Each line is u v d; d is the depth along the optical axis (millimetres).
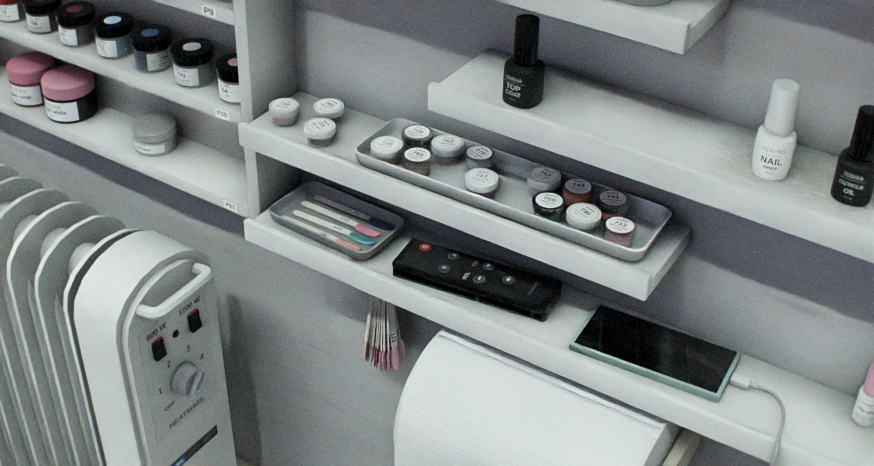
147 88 1239
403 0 1081
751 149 913
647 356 1039
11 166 1627
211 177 1286
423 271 1121
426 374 1101
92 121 1384
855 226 814
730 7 900
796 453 944
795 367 1032
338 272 1159
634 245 992
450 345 1117
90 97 1379
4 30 1342
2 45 1486
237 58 1135
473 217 1025
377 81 1149
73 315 1262
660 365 1029
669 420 1006
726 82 935
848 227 817
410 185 1057
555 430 1040
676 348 1049
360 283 1148
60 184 1573
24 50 1462
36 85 1395
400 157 1102
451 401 1083
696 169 873
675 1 868
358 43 1139
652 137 925
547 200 1012
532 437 1045
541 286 1103
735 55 918
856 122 824
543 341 1068
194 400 1360
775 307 1014
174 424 1339
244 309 1466
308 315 1396
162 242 1274
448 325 1106
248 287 1438
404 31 1099
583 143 915
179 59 1195
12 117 1563
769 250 989
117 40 1260
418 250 1149
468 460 1076
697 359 1037
